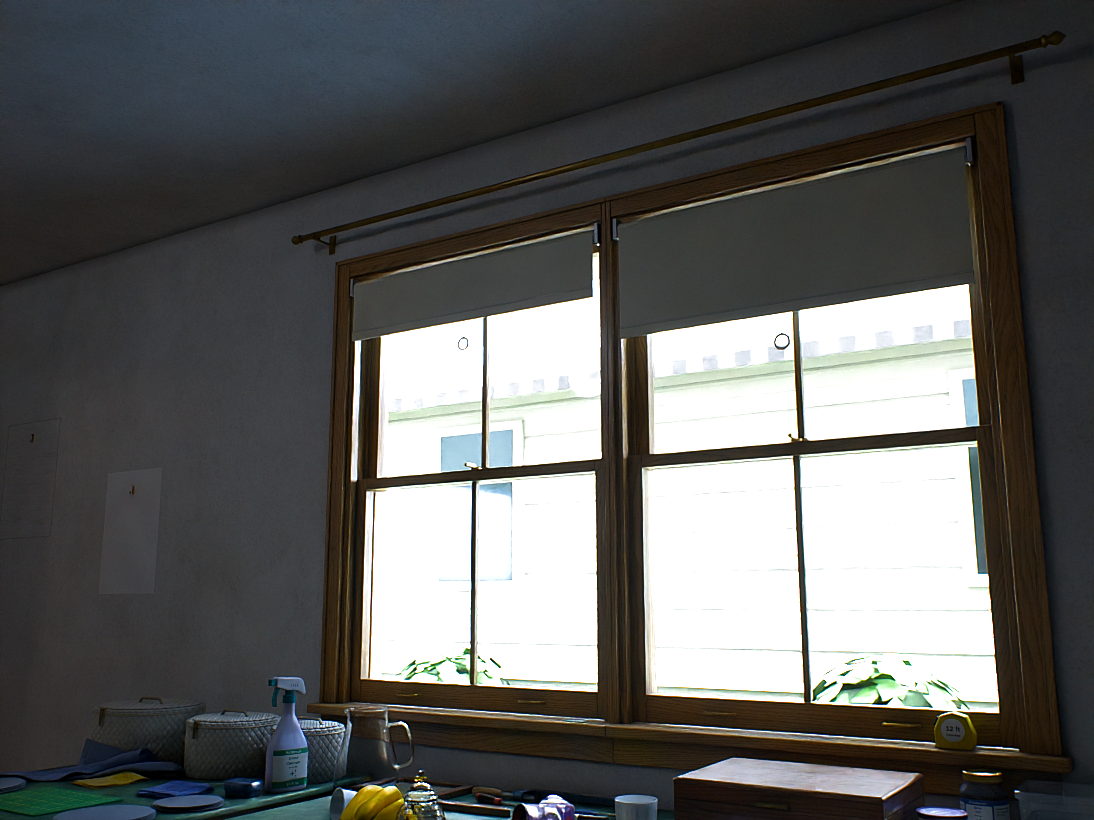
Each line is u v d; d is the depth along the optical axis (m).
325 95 2.607
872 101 2.277
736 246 2.385
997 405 2.037
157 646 3.309
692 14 2.249
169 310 3.548
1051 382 1.990
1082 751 1.867
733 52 2.406
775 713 2.215
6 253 3.788
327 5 2.212
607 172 2.636
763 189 2.403
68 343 3.854
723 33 2.325
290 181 3.142
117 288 3.736
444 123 2.762
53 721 3.546
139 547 3.437
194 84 2.550
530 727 2.449
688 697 2.329
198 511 3.302
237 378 3.298
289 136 2.837
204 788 2.440
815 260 2.274
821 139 2.329
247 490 3.191
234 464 3.242
